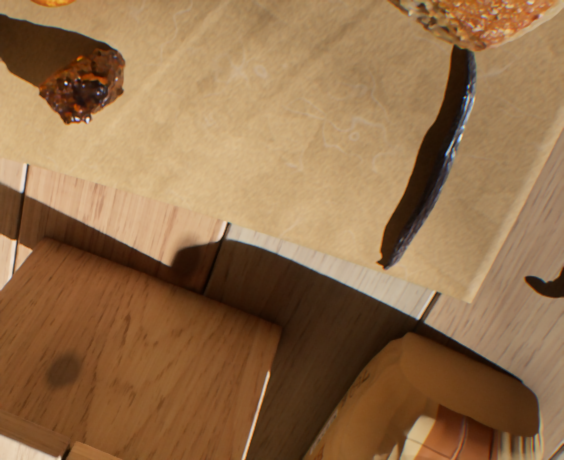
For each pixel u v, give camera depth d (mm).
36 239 532
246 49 388
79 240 519
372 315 472
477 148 375
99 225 505
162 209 479
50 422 411
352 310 475
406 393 426
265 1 367
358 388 467
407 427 418
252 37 383
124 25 404
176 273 508
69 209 505
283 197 440
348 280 462
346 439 450
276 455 587
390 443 423
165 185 465
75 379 436
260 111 410
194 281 507
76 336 461
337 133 400
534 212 385
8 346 445
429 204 400
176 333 479
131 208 487
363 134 395
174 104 426
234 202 456
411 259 435
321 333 496
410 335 463
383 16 349
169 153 449
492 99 354
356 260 450
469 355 462
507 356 451
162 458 408
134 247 506
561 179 367
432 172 388
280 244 464
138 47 410
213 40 392
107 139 458
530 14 268
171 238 491
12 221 529
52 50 430
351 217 432
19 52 438
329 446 476
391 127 386
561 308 415
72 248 521
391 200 415
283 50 381
